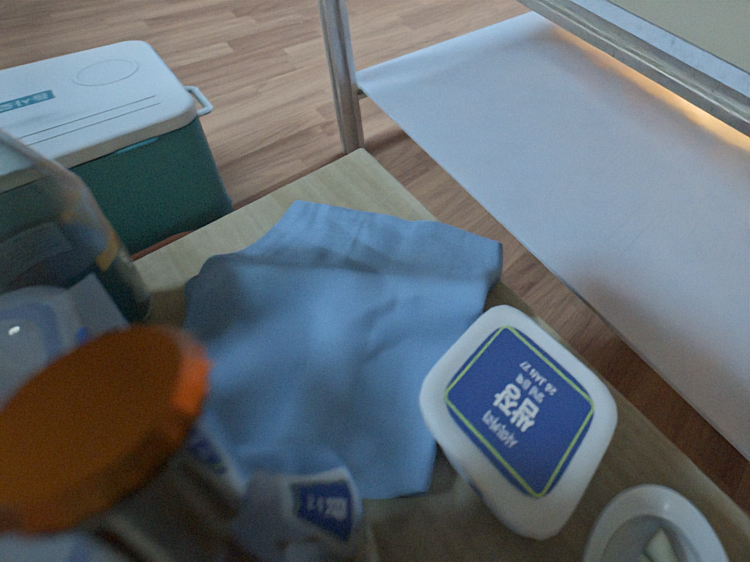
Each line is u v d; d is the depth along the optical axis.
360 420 0.274
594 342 0.891
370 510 0.251
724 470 0.756
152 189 0.792
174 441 0.086
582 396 0.261
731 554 0.261
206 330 0.299
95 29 1.417
